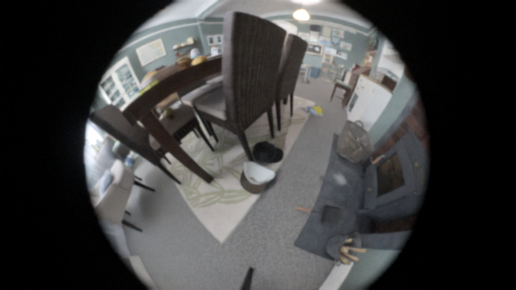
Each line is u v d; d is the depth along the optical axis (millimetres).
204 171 637
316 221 530
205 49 1963
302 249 432
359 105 805
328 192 638
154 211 563
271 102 686
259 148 765
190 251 417
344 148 732
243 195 689
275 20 1684
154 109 587
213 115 563
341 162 777
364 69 800
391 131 346
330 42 1532
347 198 577
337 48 1558
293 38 321
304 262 370
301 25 1510
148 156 396
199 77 298
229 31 141
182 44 1288
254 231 540
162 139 309
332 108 1389
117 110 206
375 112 568
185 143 1055
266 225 561
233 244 486
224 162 864
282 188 706
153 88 174
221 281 297
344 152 762
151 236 403
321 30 1322
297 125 1101
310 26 1389
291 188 700
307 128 1072
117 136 181
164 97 227
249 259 421
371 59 707
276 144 948
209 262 387
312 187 686
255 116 601
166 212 580
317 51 2111
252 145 958
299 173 765
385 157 357
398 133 281
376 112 557
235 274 346
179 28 830
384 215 243
